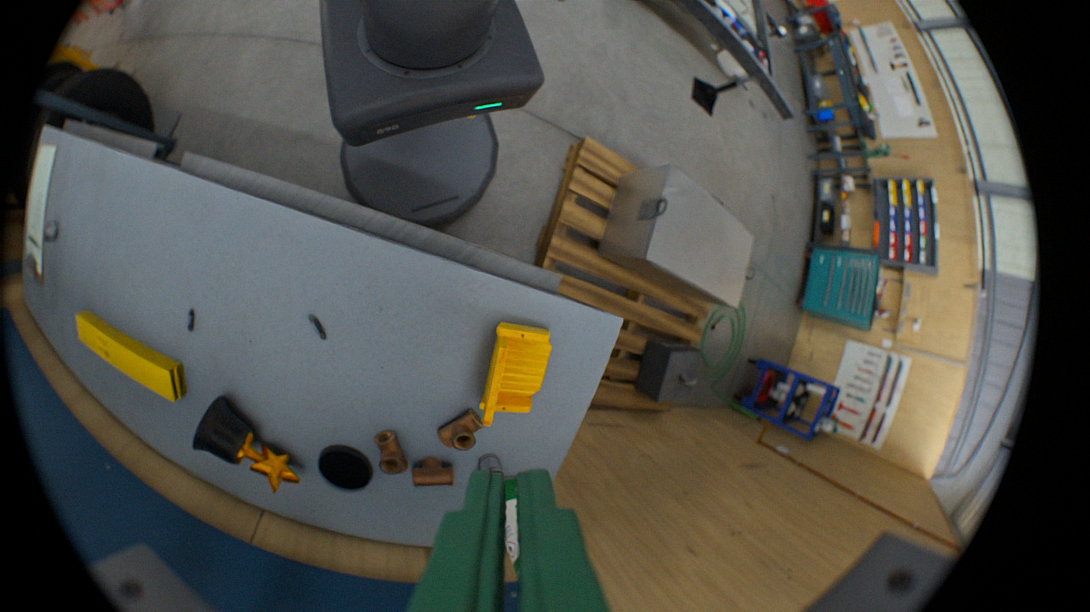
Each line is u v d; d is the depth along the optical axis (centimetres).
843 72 145.3
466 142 91.8
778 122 195.0
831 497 60.8
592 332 39.8
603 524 56.3
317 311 28.4
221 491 24.3
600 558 44.1
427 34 19.5
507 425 37.8
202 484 22.2
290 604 14.1
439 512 36.6
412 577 30.1
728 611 23.6
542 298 36.7
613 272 128.2
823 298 199.1
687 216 98.9
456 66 26.4
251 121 81.4
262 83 79.1
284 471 24.5
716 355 188.5
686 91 149.2
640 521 58.6
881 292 135.8
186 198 20.0
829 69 198.6
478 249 39.7
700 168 158.8
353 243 28.9
